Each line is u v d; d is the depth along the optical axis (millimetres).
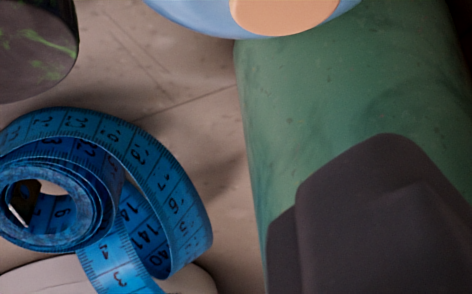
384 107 295
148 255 404
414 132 291
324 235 78
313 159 294
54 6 265
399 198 76
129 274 376
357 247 74
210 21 261
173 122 375
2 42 269
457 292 63
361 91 298
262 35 269
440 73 306
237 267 471
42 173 348
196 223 371
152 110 368
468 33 355
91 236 367
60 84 349
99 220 361
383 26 308
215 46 345
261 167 309
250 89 321
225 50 347
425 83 301
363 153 86
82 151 348
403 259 69
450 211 76
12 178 350
